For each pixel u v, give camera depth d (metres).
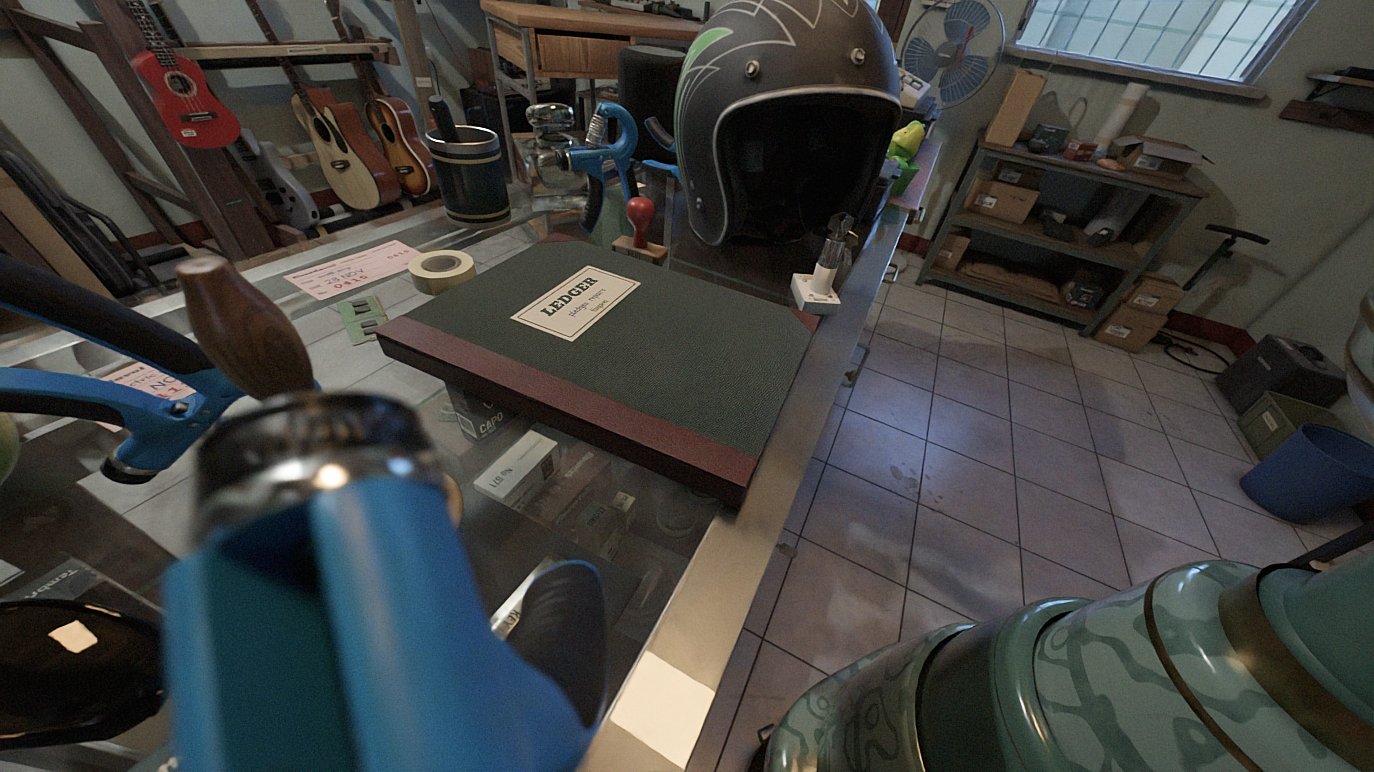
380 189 2.098
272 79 2.002
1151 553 1.393
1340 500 1.448
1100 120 2.219
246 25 1.871
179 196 1.608
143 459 0.240
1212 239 2.284
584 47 1.764
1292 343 1.958
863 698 0.626
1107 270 2.543
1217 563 0.356
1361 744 0.253
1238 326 2.431
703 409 0.315
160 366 0.223
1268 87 1.940
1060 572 1.304
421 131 2.658
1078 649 0.389
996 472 1.568
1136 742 0.330
